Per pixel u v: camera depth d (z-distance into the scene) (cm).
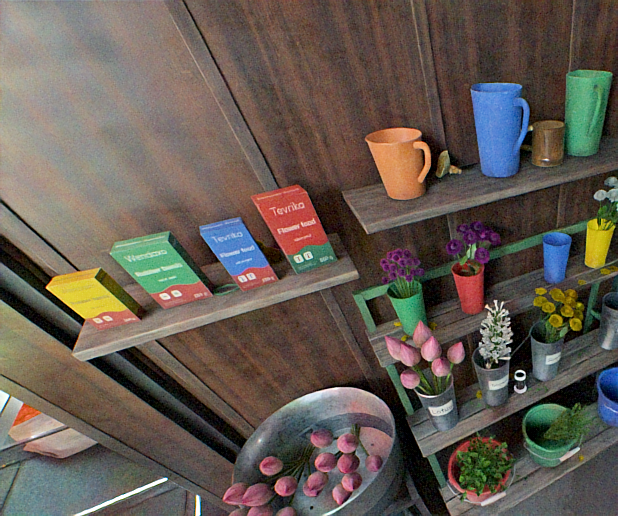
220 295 70.8
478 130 81.7
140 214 68.8
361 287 102.4
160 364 88.0
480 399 125.4
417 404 150.0
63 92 55.4
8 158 56.7
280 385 109.6
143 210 68.6
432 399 101.0
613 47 95.3
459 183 85.5
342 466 85.5
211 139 67.2
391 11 68.6
